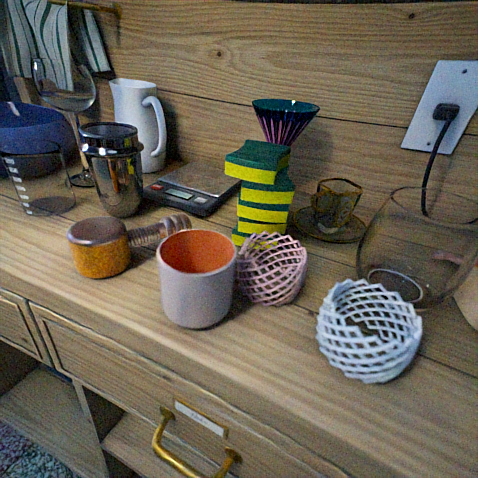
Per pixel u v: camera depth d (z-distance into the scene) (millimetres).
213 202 512
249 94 579
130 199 461
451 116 405
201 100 628
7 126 710
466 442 248
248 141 434
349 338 258
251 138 619
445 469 232
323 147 565
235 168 383
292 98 549
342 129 537
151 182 613
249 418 292
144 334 307
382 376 271
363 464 244
